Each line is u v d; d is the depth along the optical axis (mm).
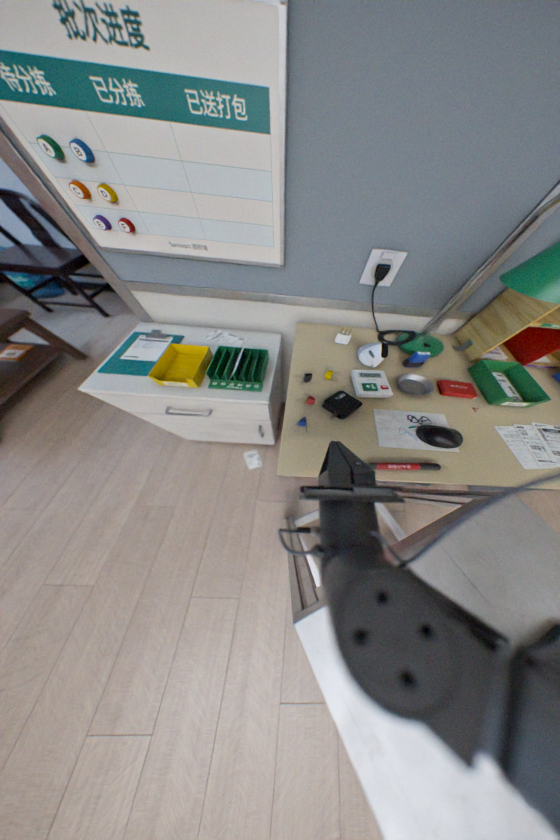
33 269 1329
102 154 319
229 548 858
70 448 1050
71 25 228
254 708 629
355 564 119
